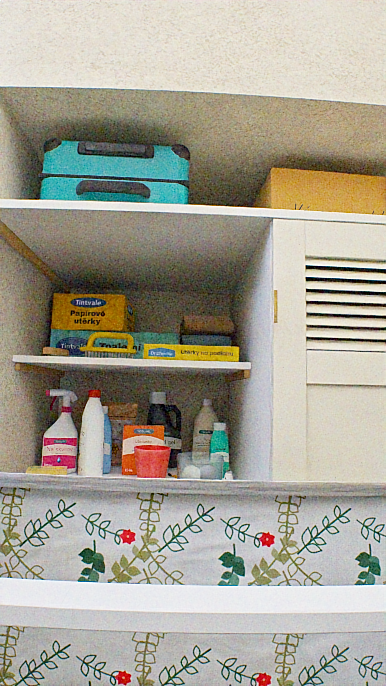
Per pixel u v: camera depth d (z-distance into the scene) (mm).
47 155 978
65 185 967
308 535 714
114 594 269
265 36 931
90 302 1299
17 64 900
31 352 1198
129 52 913
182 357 1077
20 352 1113
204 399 1410
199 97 924
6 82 893
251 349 1082
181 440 1385
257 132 1047
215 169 1234
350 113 956
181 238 1015
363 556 710
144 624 251
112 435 1377
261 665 684
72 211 873
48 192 962
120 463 1361
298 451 814
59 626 250
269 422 842
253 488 708
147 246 1078
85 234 1003
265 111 964
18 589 269
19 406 1116
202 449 1376
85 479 700
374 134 1030
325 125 1006
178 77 909
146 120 1011
